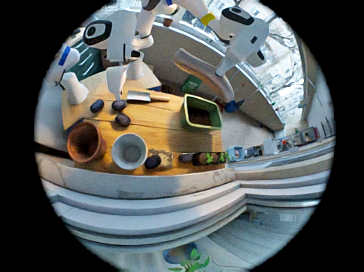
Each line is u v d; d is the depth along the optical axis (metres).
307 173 0.112
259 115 2.826
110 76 0.171
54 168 0.089
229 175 0.375
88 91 0.449
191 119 0.532
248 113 2.733
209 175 0.328
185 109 0.431
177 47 0.952
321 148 0.285
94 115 0.310
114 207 0.128
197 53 1.050
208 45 0.899
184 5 0.144
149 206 0.169
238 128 2.239
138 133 0.394
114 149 0.253
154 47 0.911
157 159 0.346
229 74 1.386
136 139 0.307
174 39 0.831
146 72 0.763
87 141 0.253
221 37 0.230
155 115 0.460
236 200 0.208
